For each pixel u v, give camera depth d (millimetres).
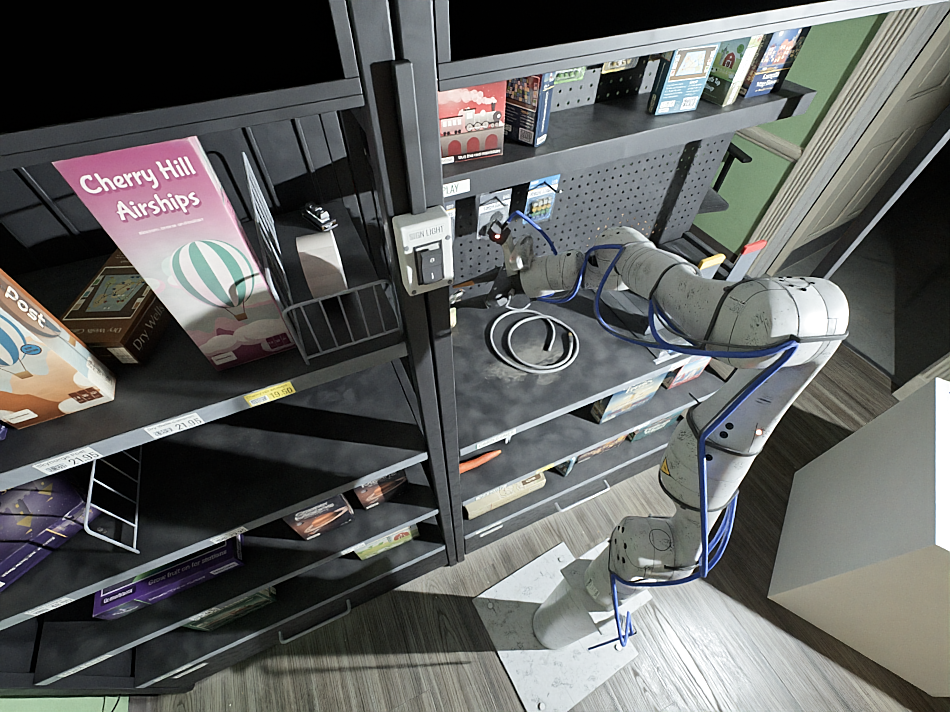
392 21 317
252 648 1333
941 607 1097
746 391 420
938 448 1133
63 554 727
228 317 494
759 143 2306
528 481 1425
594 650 1441
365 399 921
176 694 1396
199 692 1398
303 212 760
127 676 1162
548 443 1252
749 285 399
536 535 1696
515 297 1193
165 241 405
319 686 1402
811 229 2439
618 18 377
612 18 375
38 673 897
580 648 1445
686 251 1307
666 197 1195
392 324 594
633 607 862
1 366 434
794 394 439
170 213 389
